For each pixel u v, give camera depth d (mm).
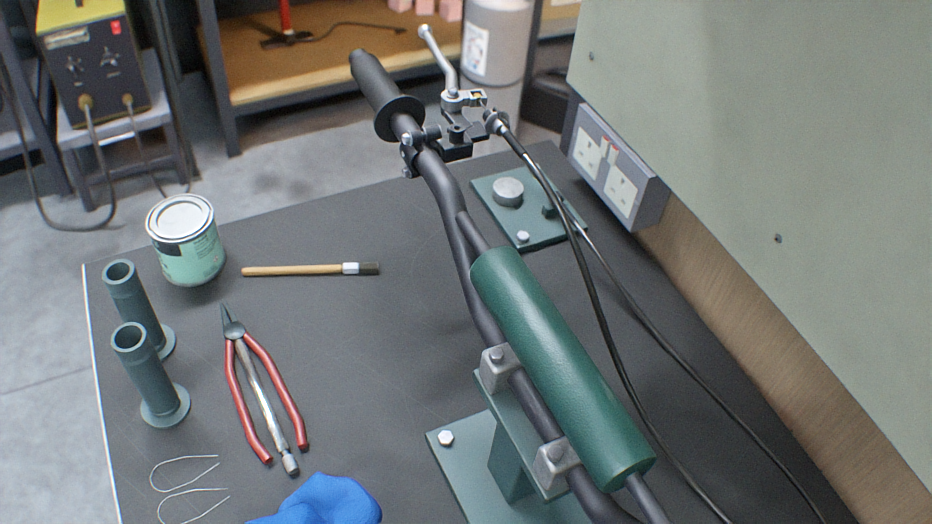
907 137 429
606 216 846
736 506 595
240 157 2241
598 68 758
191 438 604
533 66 2746
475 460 604
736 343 731
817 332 564
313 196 2135
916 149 424
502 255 485
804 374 642
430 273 762
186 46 2481
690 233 754
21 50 2161
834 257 524
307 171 2213
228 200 2098
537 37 2447
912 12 394
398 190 850
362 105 2479
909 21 398
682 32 613
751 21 531
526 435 506
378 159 2276
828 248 528
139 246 1943
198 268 709
